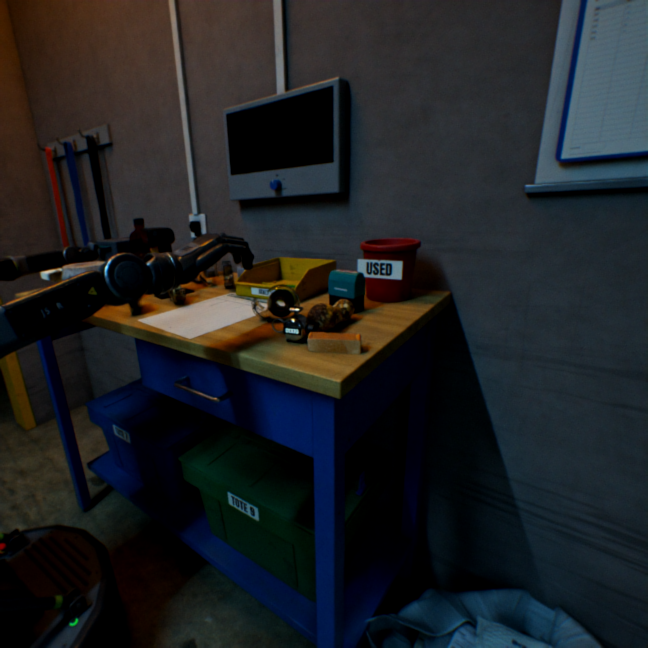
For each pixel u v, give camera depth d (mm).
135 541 1449
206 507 1168
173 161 1427
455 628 932
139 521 1538
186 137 1330
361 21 895
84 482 1575
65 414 1469
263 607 1181
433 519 1145
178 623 1156
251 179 1168
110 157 1670
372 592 1004
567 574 946
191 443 1262
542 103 736
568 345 816
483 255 870
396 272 843
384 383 767
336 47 947
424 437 1036
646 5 602
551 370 848
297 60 1019
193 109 1295
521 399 902
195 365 817
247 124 1121
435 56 823
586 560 910
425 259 952
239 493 994
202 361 797
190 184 1381
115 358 2172
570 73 678
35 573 1067
